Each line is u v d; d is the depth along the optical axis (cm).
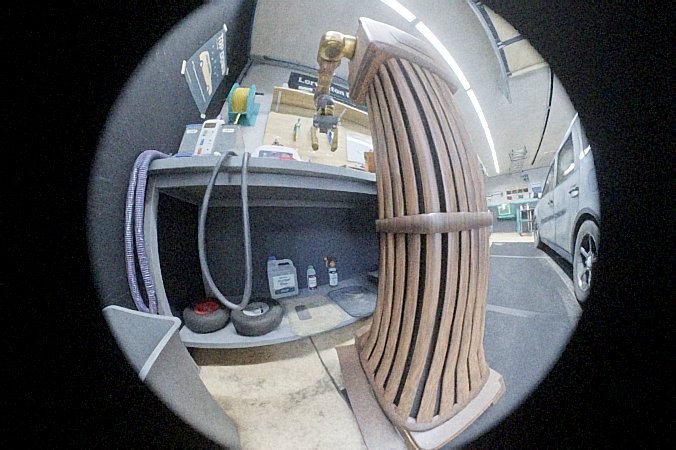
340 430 13.1
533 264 75.3
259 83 85.5
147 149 17.4
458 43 45.2
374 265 134.7
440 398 10.5
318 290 91.2
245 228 31.0
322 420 16.8
